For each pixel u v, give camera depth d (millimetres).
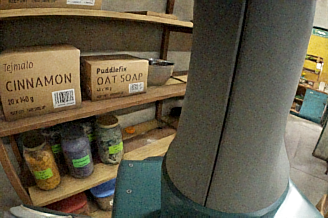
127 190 144
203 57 56
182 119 67
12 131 374
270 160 59
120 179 156
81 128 731
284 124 56
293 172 2309
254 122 54
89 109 647
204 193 67
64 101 579
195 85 60
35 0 373
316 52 6566
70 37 785
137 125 1333
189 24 940
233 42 50
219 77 54
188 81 63
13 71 385
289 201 157
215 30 52
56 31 708
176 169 75
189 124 64
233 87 53
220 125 57
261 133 55
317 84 4114
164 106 1556
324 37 6235
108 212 903
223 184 62
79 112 606
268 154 57
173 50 1445
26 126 421
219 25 51
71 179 679
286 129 3682
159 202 140
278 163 67
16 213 73
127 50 1114
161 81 1055
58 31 717
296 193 168
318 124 4157
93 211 868
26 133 670
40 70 472
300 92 4802
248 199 64
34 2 372
